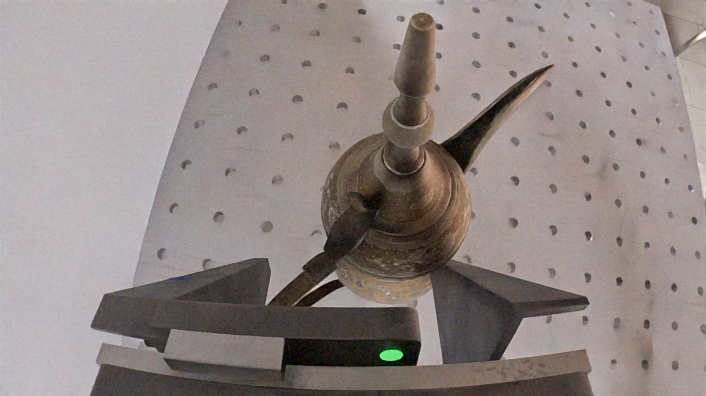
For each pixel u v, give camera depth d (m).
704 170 1.340
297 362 0.075
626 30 0.547
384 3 0.512
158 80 0.366
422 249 0.128
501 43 0.506
